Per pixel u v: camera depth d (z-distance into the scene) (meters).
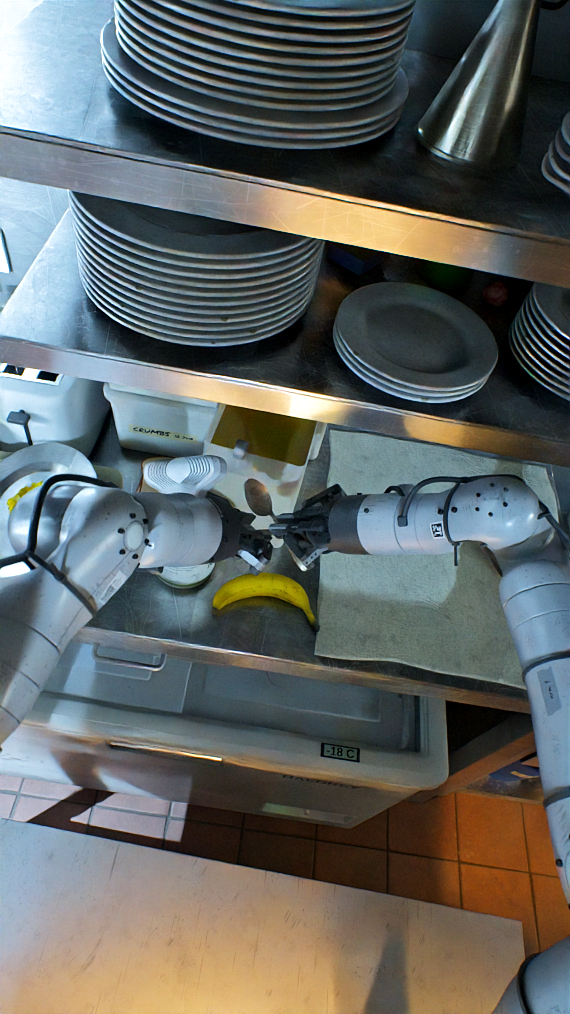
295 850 1.617
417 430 0.737
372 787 1.172
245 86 0.499
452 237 0.536
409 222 0.530
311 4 0.466
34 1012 0.809
